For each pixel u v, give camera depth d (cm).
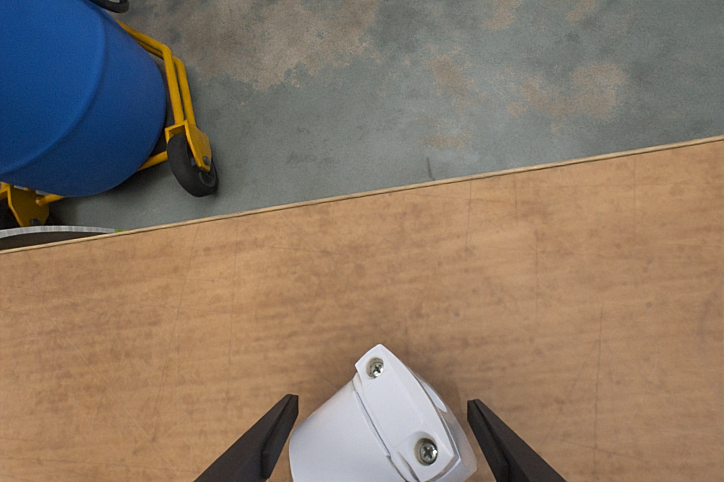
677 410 11.3
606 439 11.5
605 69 92.1
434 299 13.0
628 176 12.6
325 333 13.5
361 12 106.9
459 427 10.6
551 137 91.6
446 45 100.5
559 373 12.0
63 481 14.3
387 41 103.9
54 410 14.9
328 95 104.2
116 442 14.2
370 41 104.8
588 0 95.8
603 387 11.7
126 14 122.3
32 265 16.2
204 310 14.5
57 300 15.7
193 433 13.7
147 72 93.8
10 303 16.1
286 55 108.9
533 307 12.4
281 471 13.0
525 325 12.4
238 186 104.4
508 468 8.3
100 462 14.2
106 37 80.3
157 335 14.6
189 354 14.3
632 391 11.5
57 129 75.0
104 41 79.2
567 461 11.5
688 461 11.0
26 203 103.5
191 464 13.6
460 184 13.5
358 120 101.4
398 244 13.6
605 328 12.0
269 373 13.6
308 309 13.7
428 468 8.5
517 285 12.6
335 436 9.5
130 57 87.8
